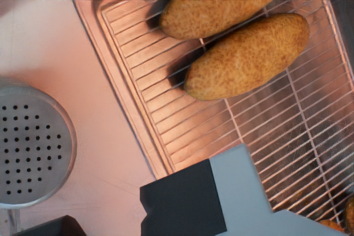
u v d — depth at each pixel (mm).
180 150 560
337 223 639
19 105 303
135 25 501
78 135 415
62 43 400
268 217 52
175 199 61
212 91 519
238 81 523
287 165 595
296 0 590
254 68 525
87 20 402
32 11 387
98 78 415
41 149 312
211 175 63
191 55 549
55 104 313
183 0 494
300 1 592
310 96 616
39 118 309
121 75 419
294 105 586
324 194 623
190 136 562
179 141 558
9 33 383
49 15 393
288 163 618
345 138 623
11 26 383
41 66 396
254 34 524
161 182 66
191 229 56
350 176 660
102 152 425
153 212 61
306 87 612
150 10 524
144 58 529
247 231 51
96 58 412
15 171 308
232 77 519
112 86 418
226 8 504
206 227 55
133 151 436
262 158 602
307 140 624
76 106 411
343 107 615
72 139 319
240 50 519
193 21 499
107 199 433
